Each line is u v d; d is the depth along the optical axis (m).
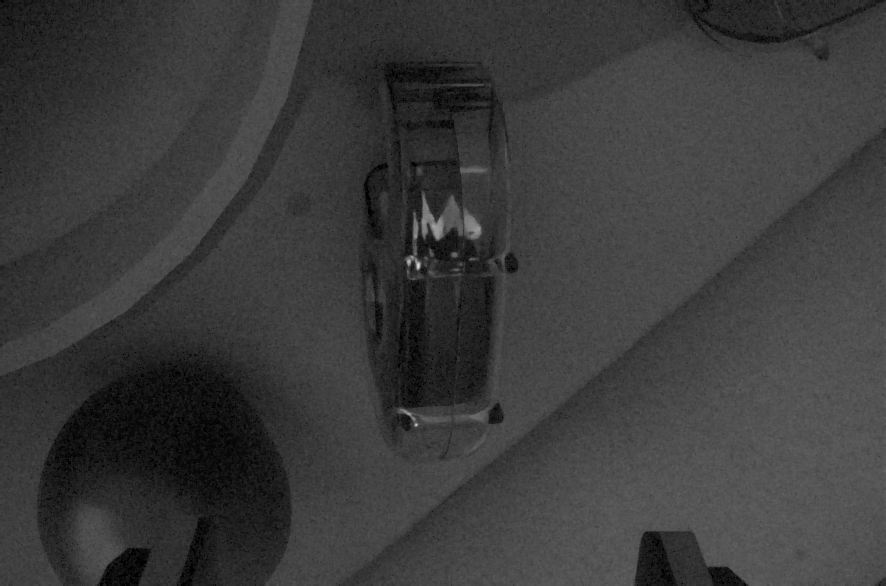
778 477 0.347
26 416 0.348
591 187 0.341
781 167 0.350
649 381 0.402
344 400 0.370
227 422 0.314
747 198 0.355
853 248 0.367
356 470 0.390
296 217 0.326
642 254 0.360
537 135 0.326
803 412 0.352
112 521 0.279
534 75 0.315
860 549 0.316
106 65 0.202
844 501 0.327
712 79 0.326
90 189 0.189
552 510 0.405
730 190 0.352
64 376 0.342
